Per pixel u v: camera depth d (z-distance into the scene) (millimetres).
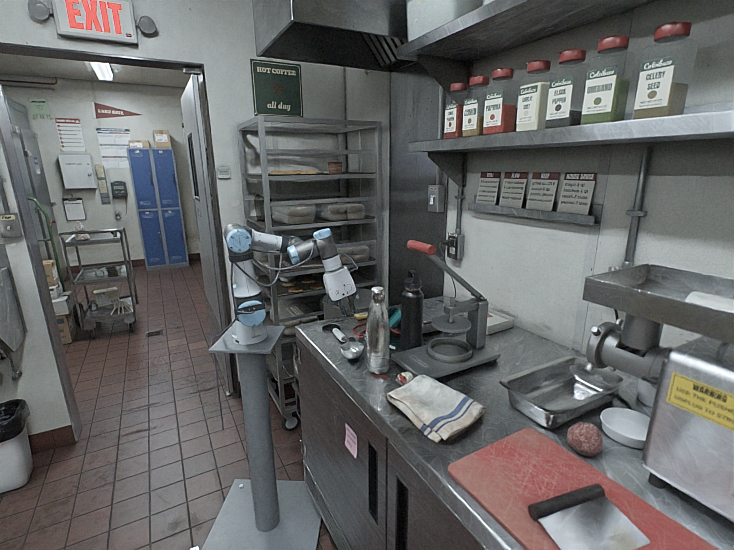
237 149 2276
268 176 1897
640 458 831
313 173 2088
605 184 1157
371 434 1045
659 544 629
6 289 1853
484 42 1298
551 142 1031
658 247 1058
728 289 784
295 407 2249
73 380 2885
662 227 1043
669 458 716
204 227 2640
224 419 2419
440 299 1834
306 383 1516
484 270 1641
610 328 881
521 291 1486
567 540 631
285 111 2350
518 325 1521
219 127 2204
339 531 1420
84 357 3237
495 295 1606
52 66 4667
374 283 2339
